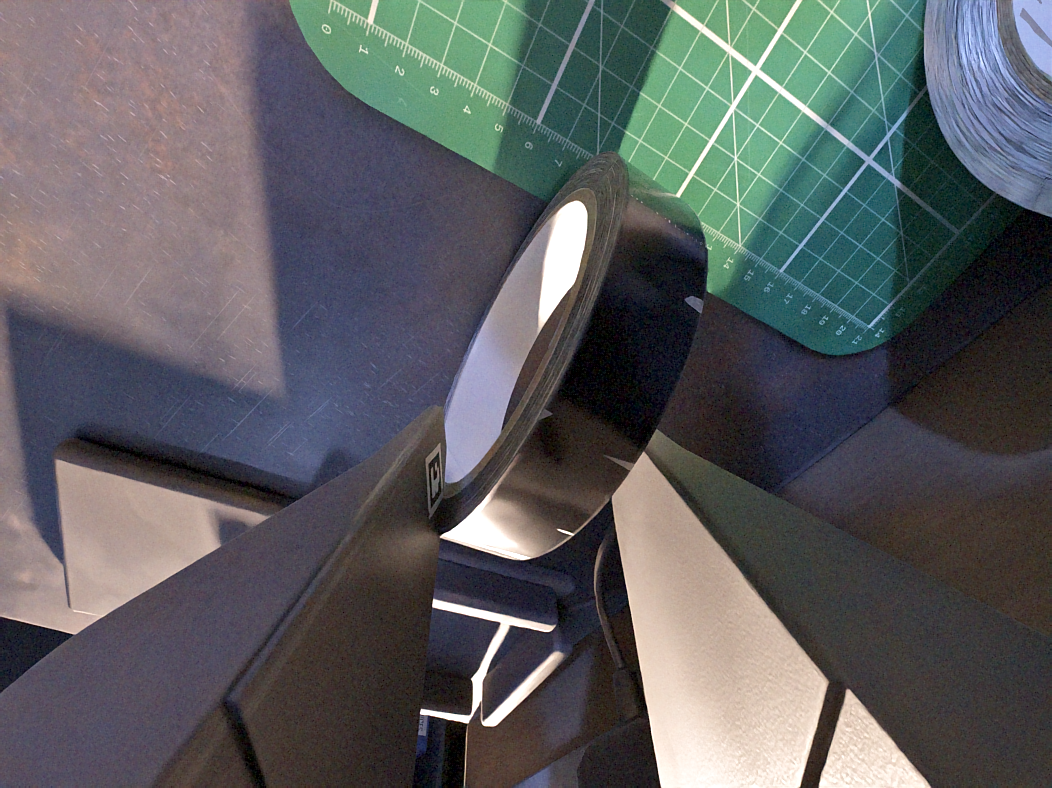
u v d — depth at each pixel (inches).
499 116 4.80
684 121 4.93
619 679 6.49
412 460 2.86
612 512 8.67
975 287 6.44
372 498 2.30
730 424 7.61
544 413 2.52
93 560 7.87
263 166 5.03
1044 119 3.59
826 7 4.43
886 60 4.71
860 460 7.53
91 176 4.96
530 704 11.67
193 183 5.08
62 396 6.51
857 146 5.17
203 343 6.18
